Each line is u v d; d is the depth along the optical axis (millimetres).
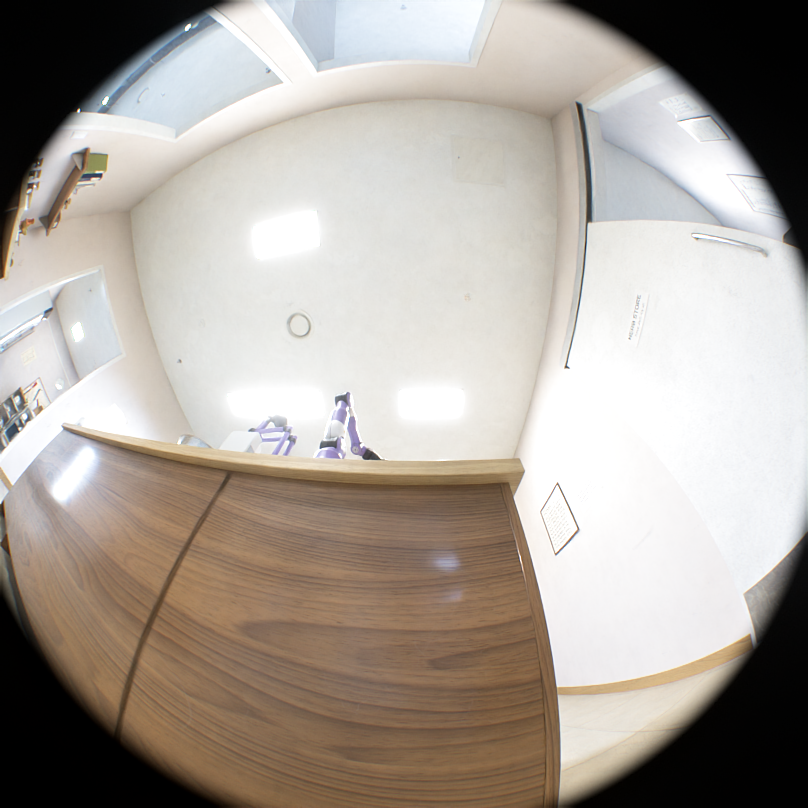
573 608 1161
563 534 1563
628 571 791
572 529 1455
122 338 1728
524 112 917
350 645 226
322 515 414
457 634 234
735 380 309
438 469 463
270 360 2353
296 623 247
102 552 237
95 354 2380
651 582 597
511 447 2761
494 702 142
